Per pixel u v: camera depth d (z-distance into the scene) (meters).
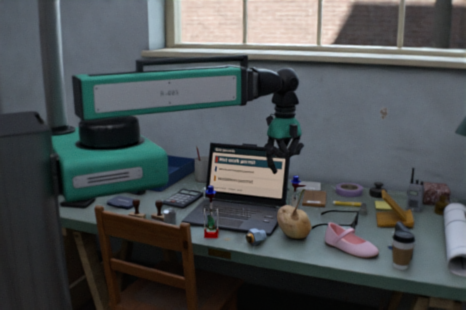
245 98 1.209
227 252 1.551
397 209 1.689
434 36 4.412
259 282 2.473
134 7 2.356
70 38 2.550
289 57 2.089
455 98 1.899
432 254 1.482
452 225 1.533
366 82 2.023
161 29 2.470
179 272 2.022
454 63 1.836
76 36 2.532
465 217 1.587
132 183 1.038
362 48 2.155
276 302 2.443
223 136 2.345
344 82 2.059
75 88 1.067
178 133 2.437
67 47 2.572
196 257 2.586
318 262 1.454
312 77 2.107
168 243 1.559
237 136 2.317
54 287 1.026
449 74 1.885
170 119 2.435
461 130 1.623
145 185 1.054
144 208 1.883
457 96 1.894
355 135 2.097
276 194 1.845
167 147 2.483
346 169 2.151
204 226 1.625
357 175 2.138
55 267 1.022
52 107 1.188
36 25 2.619
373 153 2.086
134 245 2.732
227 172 1.913
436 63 1.863
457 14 7.077
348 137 2.112
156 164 1.053
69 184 0.974
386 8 7.465
